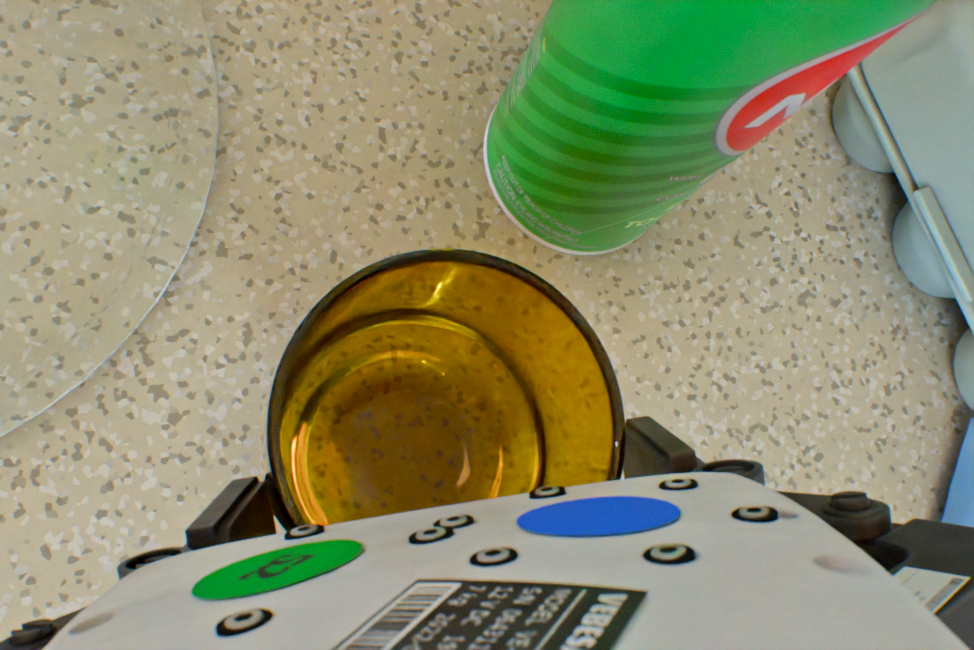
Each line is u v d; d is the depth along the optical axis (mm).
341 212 273
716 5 165
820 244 318
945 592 114
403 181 281
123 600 109
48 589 231
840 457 302
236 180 267
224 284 259
